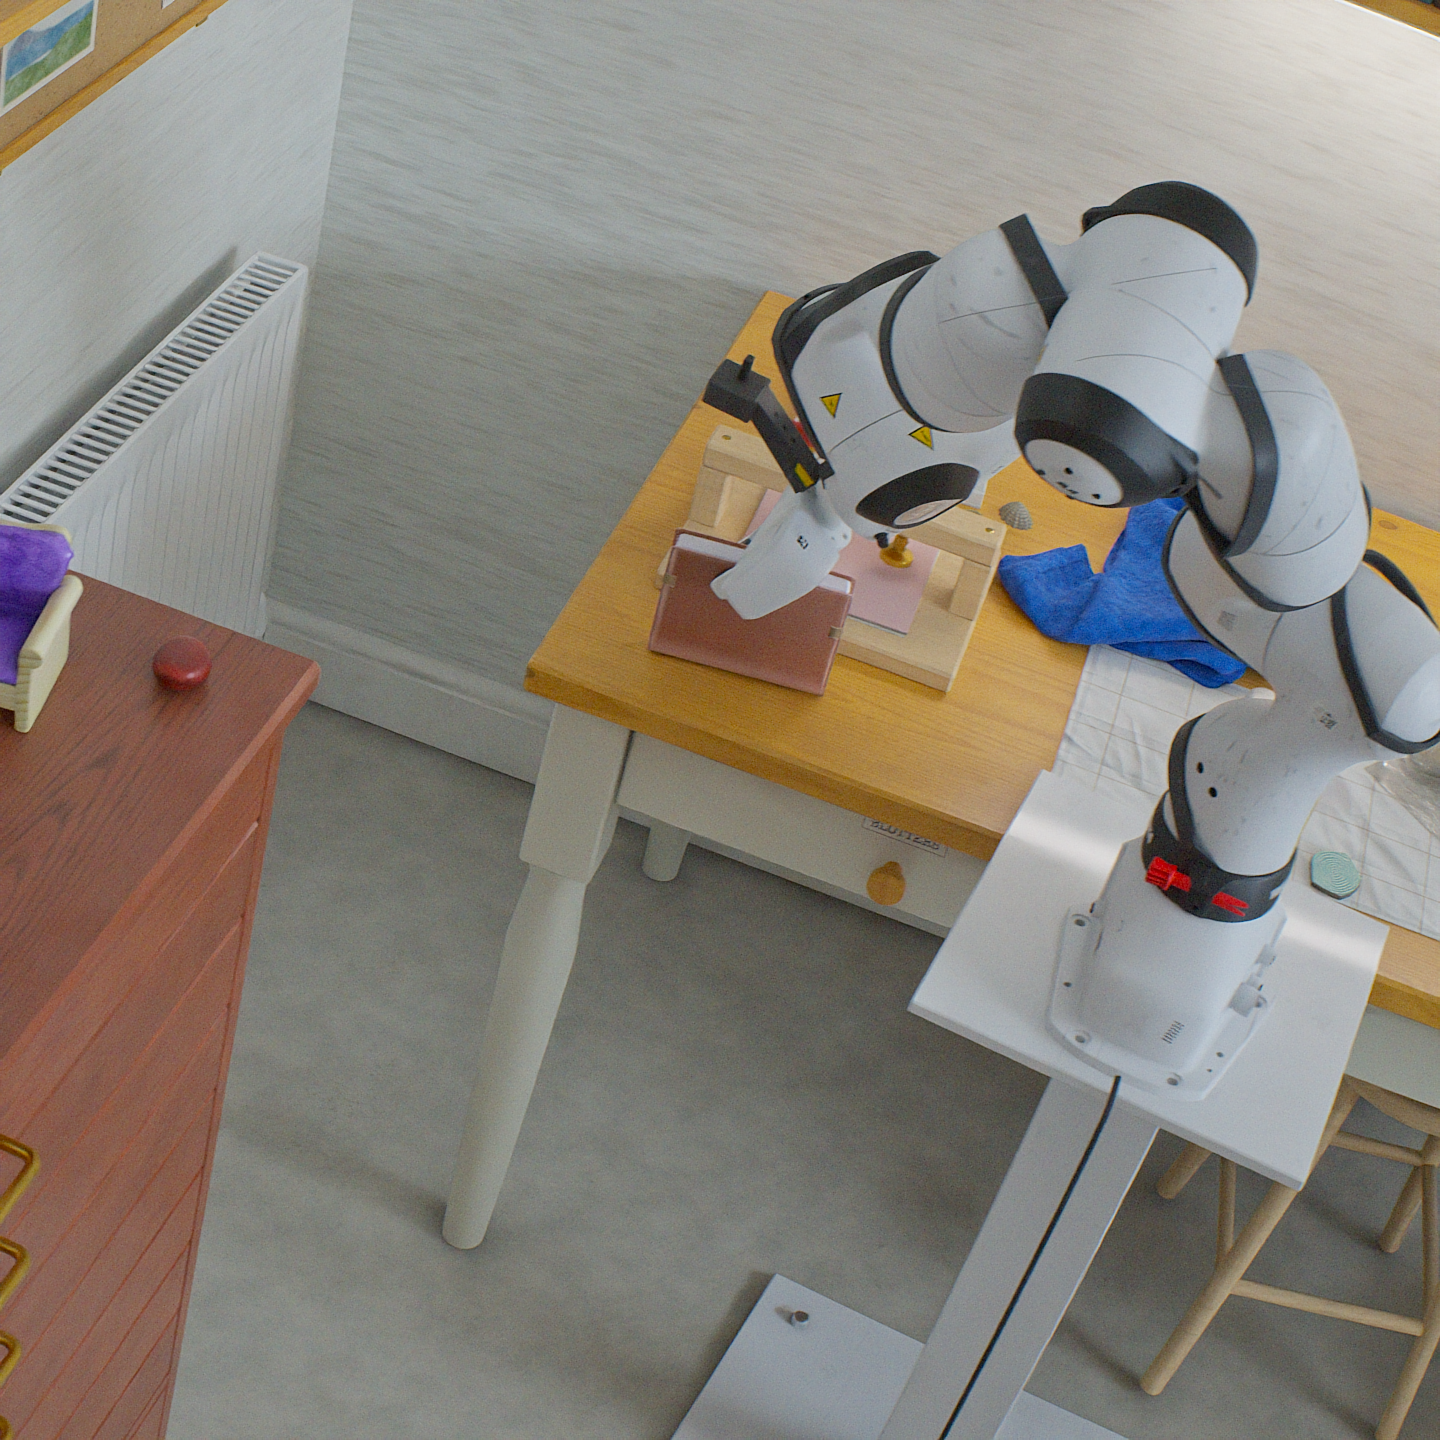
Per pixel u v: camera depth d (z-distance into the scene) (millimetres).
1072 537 2454
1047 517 2479
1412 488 2559
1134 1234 2728
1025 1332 2117
